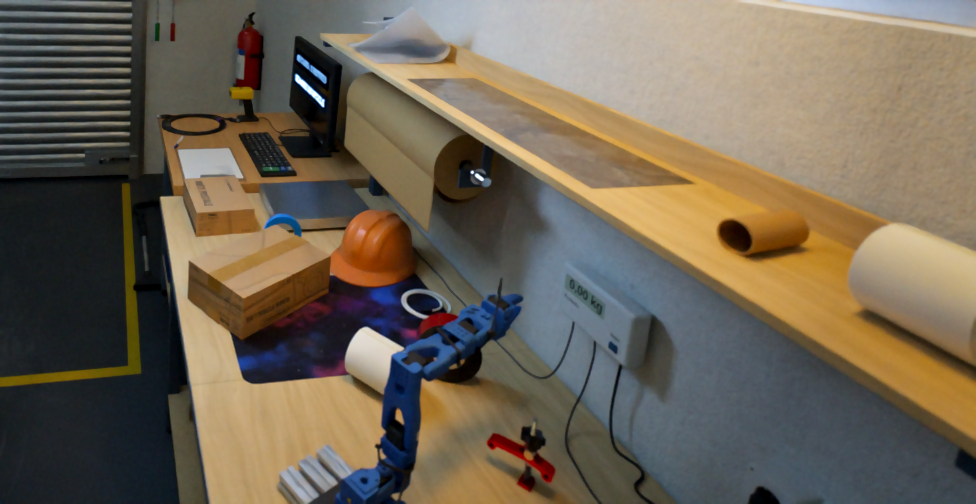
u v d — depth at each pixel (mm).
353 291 1686
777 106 958
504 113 1349
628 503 1098
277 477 1116
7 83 4178
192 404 1285
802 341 646
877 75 834
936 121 774
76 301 3027
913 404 555
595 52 1323
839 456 870
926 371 594
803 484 908
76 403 2403
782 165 950
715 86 1057
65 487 2053
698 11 1090
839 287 732
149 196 4177
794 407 929
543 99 1422
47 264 3326
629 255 1227
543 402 1321
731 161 987
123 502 2011
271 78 4011
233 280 1522
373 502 978
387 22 1846
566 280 1317
